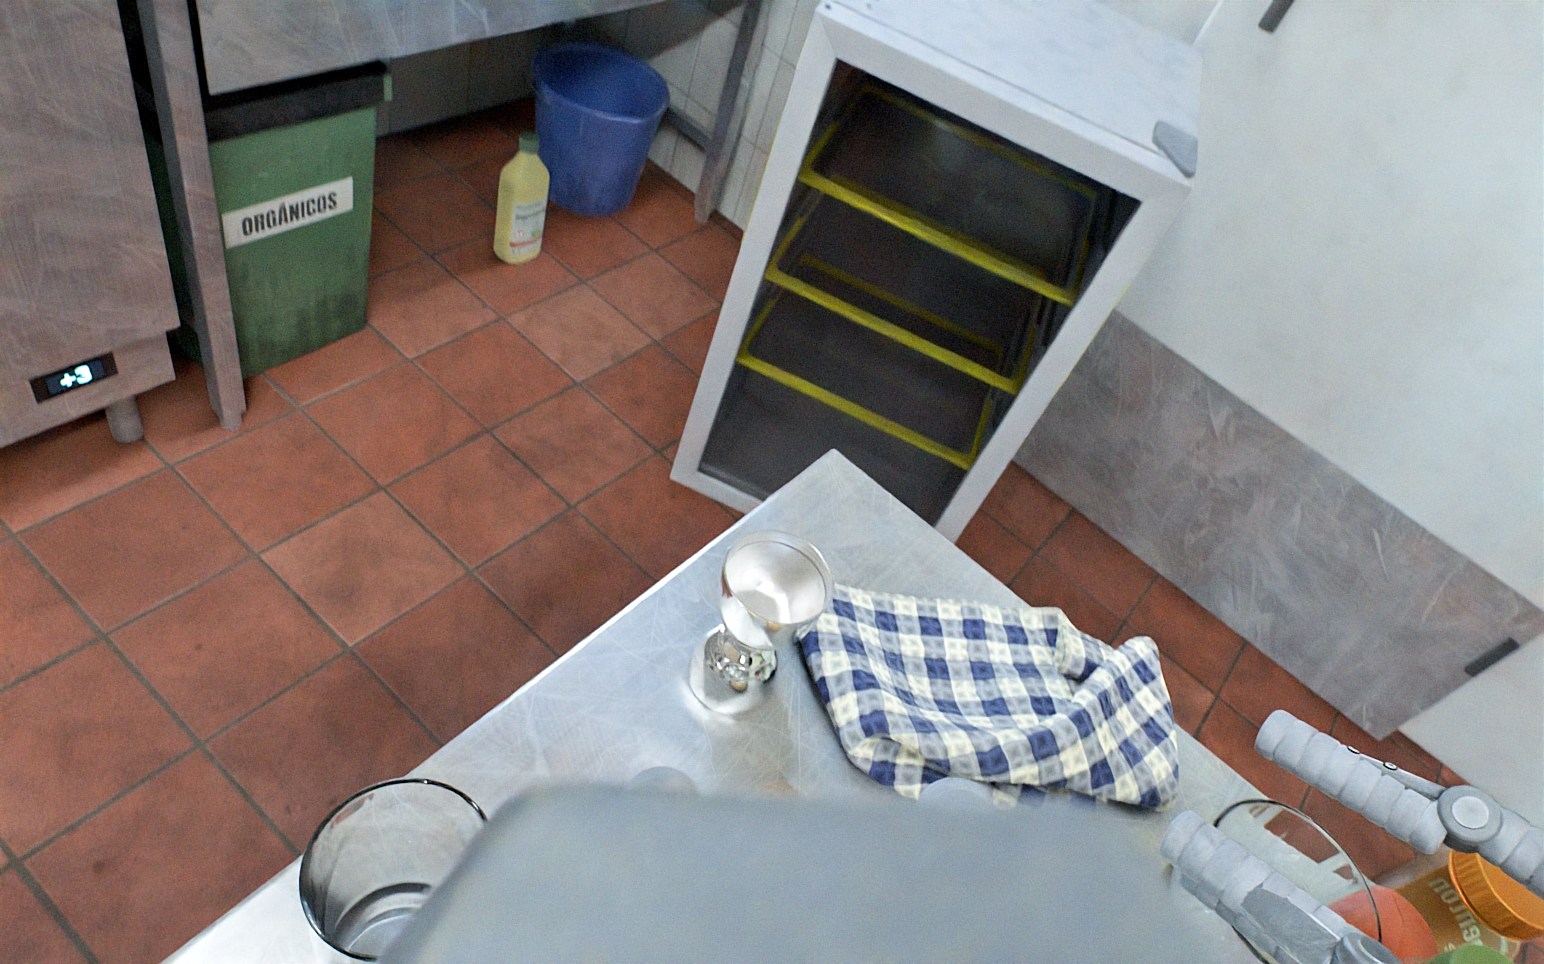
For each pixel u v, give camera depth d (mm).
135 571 1362
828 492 627
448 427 1685
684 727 493
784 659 537
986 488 1541
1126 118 1223
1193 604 1969
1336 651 1829
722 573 452
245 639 1349
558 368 1856
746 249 1389
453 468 1635
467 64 2190
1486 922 448
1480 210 1387
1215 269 1640
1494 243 1395
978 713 541
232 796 1219
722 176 2212
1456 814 247
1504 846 242
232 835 1192
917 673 554
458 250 1976
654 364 1939
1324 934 225
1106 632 1847
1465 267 1429
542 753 463
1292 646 1878
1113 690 550
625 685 498
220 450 1523
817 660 524
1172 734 557
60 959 1066
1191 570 1932
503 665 1439
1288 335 1620
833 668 520
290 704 1311
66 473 1423
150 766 1214
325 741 1295
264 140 1351
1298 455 1700
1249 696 1854
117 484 1436
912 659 560
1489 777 1850
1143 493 1916
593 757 469
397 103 2109
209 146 1294
